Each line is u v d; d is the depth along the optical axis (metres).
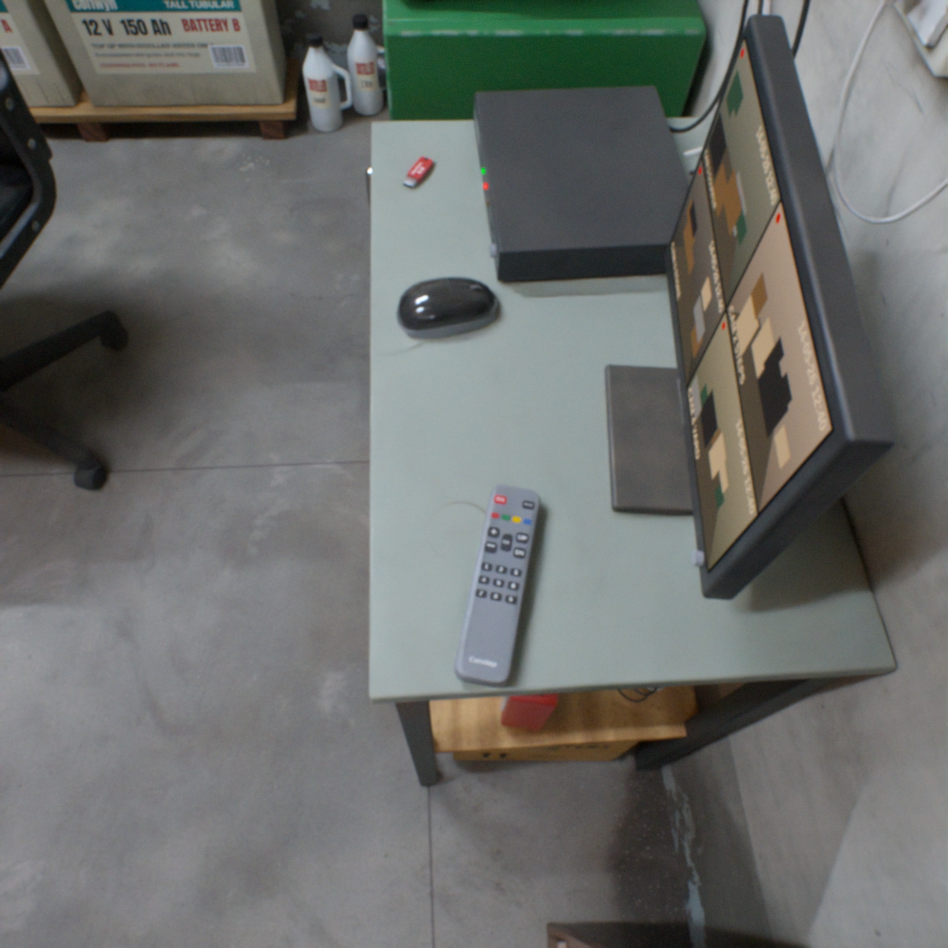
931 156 0.554
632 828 1.254
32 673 1.343
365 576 1.452
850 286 0.406
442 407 0.717
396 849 1.227
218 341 1.714
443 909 1.189
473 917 1.185
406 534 0.652
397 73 0.932
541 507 0.669
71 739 1.292
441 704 1.035
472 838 1.239
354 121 2.098
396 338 0.756
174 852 1.214
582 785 1.284
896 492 0.612
